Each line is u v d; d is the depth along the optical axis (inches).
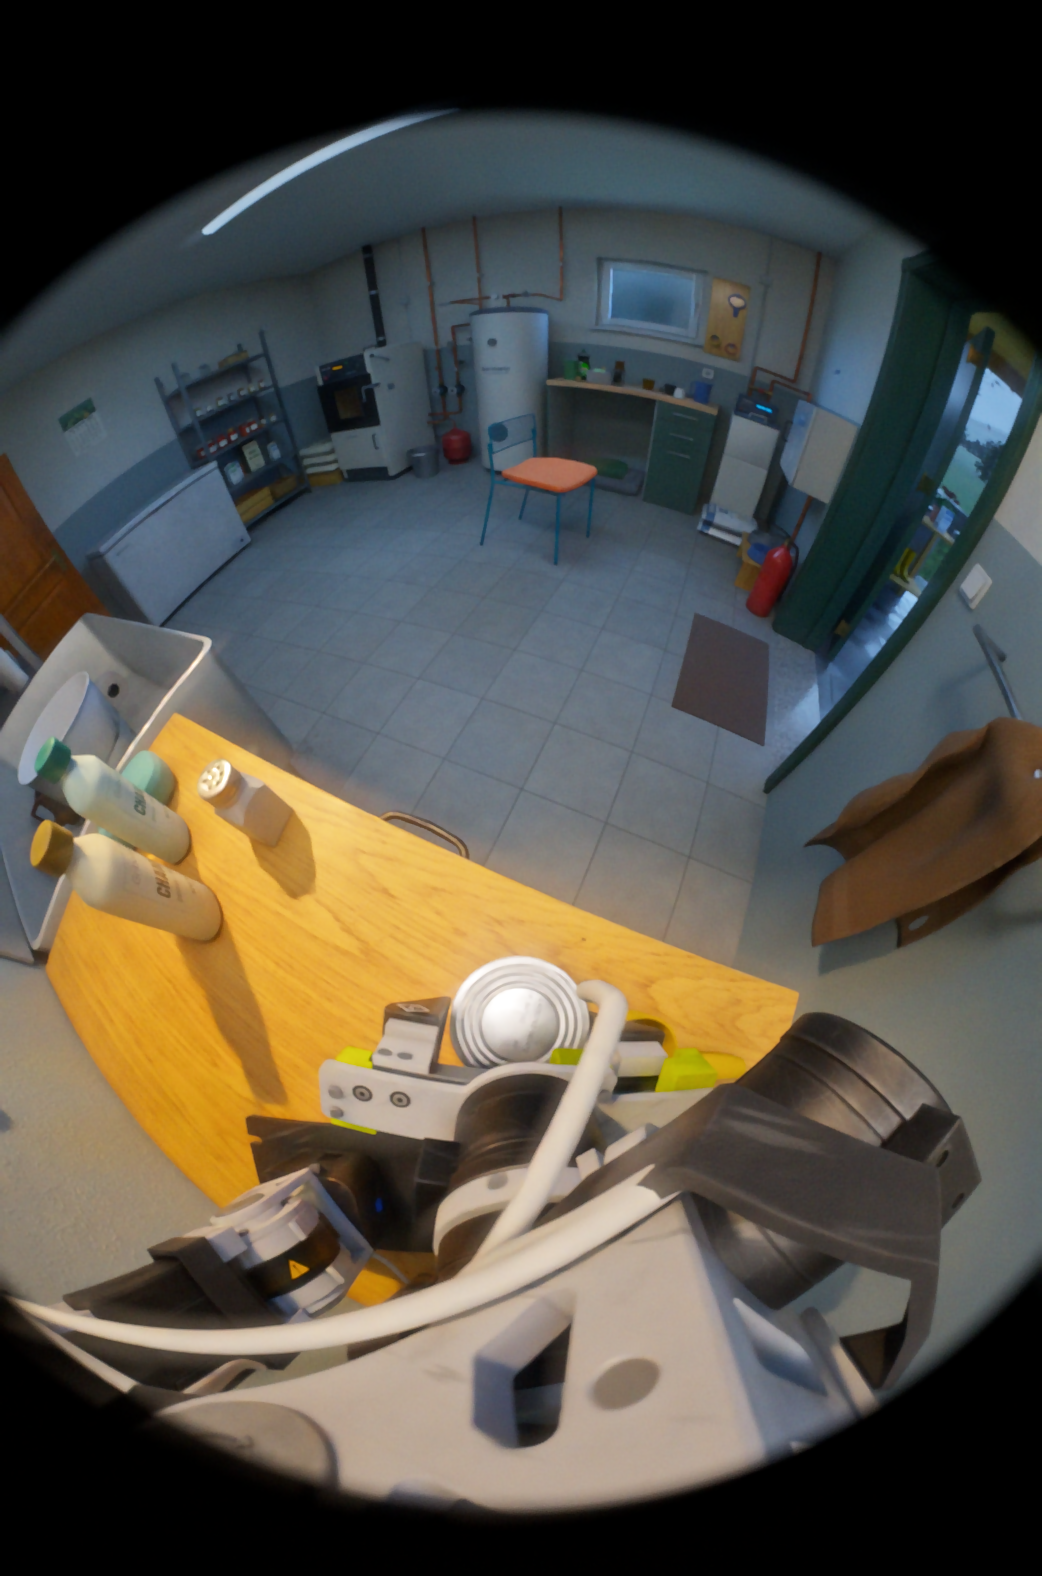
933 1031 11.00
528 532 81.64
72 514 42.65
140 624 21.52
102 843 7.65
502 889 12.94
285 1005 11.33
